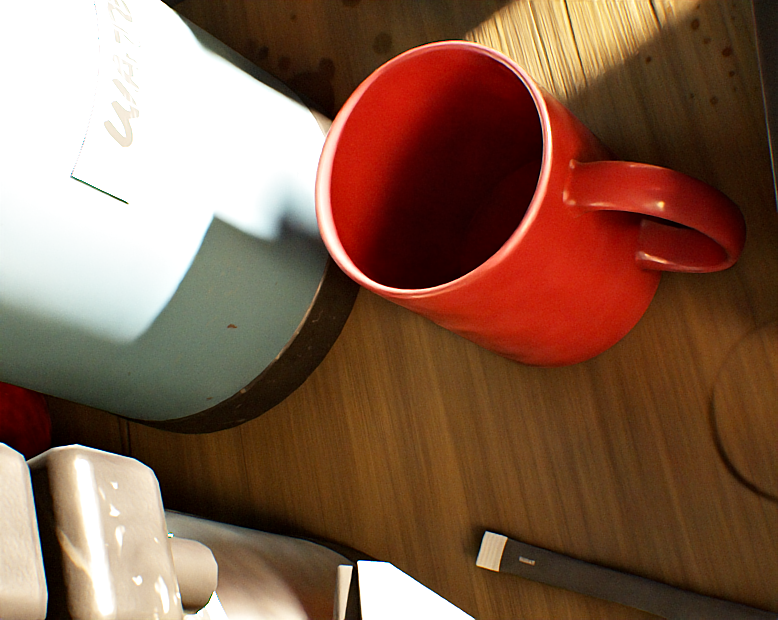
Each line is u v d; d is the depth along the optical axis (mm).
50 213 414
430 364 518
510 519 486
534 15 534
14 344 449
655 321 477
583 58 518
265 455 546
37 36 400
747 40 486
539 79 525
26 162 401
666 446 464
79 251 430
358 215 459
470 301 418
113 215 433
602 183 404
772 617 427
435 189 497
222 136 472
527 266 413
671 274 478
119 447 585
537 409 491
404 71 443
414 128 470
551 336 457
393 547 507
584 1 524
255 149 488
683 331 471
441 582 493
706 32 495
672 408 466
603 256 441
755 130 476
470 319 433
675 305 475
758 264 464
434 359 518
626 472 469
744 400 454
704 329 467
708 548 448
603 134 506
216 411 537
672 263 460
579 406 483
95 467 251
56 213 416
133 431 583
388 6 571
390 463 516
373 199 468
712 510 450
